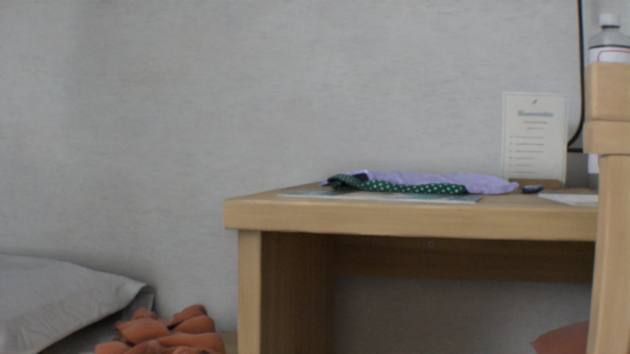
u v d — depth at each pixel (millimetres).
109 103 1187
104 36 1184
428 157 1050
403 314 1072
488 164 1026
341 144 1084
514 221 546
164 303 1178
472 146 1031
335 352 1103
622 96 447
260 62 1111
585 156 986
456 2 1025
